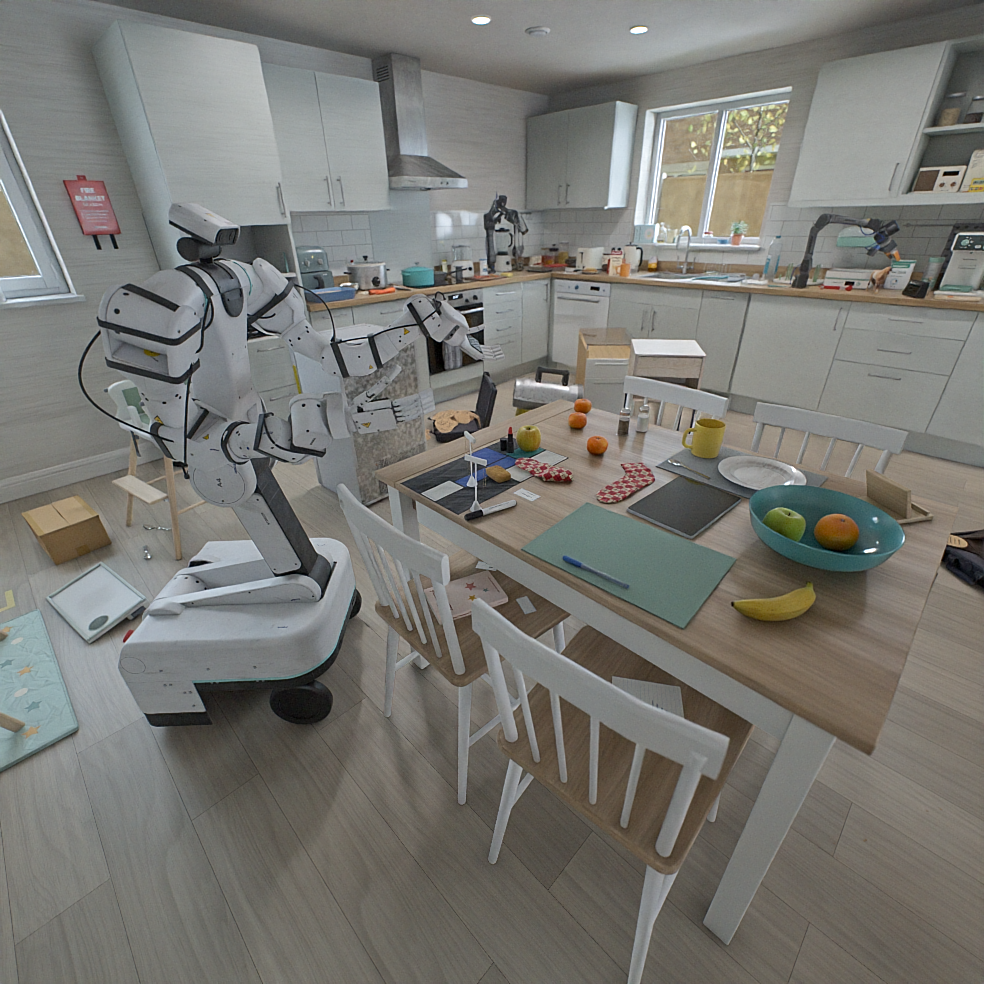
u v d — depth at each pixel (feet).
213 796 4.446
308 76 9.525
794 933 3.528
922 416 9.936
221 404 3.933
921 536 3.517
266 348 9.807
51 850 4.086
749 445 10.861
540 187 15.124
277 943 3.534
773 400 11.792
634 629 3.025
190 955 3.485
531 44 10.439
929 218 10.226
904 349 9.757
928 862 3.895
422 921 3.628
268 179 8.849
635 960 3.128
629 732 2.124
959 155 9.600
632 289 13.279
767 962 3.395
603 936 3.534
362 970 3.398
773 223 12.146
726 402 5.395
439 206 13.653
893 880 3.795
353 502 3.576
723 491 4.078
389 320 11.542
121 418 7.627
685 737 1.967
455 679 3.696
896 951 3.433
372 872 3.906
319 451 3.439
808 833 4.092
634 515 3.832
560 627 4.524
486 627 2.592
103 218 8.826
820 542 3.353
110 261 9.193
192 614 4.719
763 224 12.307
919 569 3.198
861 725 2.242
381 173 11.156
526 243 16.394
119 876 3.915
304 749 4.824
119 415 7.595
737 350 12.023
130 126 8.089
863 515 3.404
